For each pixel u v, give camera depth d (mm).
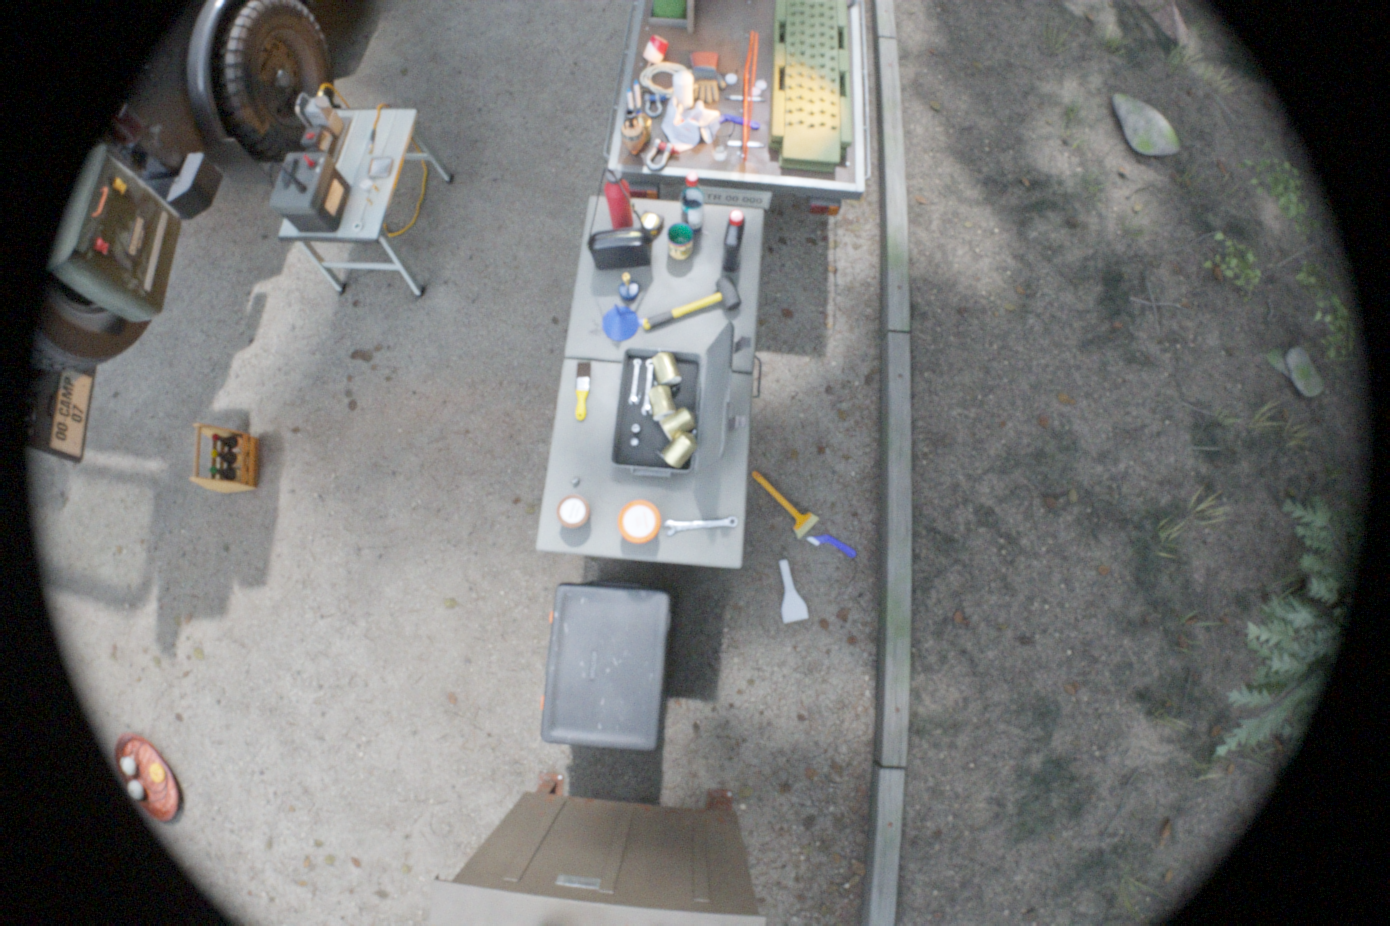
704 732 2238
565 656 1740
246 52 2189
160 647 2251
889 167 2762
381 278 2695
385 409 2538
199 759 2142
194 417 2512
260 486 2441
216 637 2274
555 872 1420
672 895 1362
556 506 1697
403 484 2457
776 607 2360
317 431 2507
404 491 2450
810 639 2331
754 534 2431
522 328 2643
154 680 2214
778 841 2137
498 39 3083
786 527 2440
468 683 2264
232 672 2241
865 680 2294
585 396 1769
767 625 2342
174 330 2622
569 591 1783
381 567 2369
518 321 2651
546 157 2877
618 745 1676
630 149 2099
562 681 1722
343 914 2015
